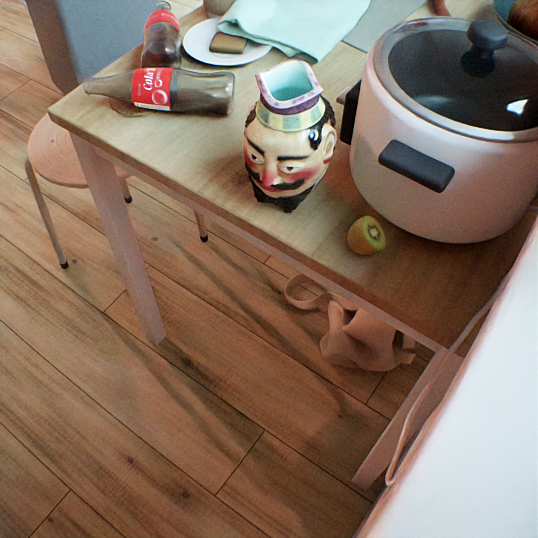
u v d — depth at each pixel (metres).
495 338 0.226
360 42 0.826
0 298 1.432
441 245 0.604
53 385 1.293
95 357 1.336
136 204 1.616
